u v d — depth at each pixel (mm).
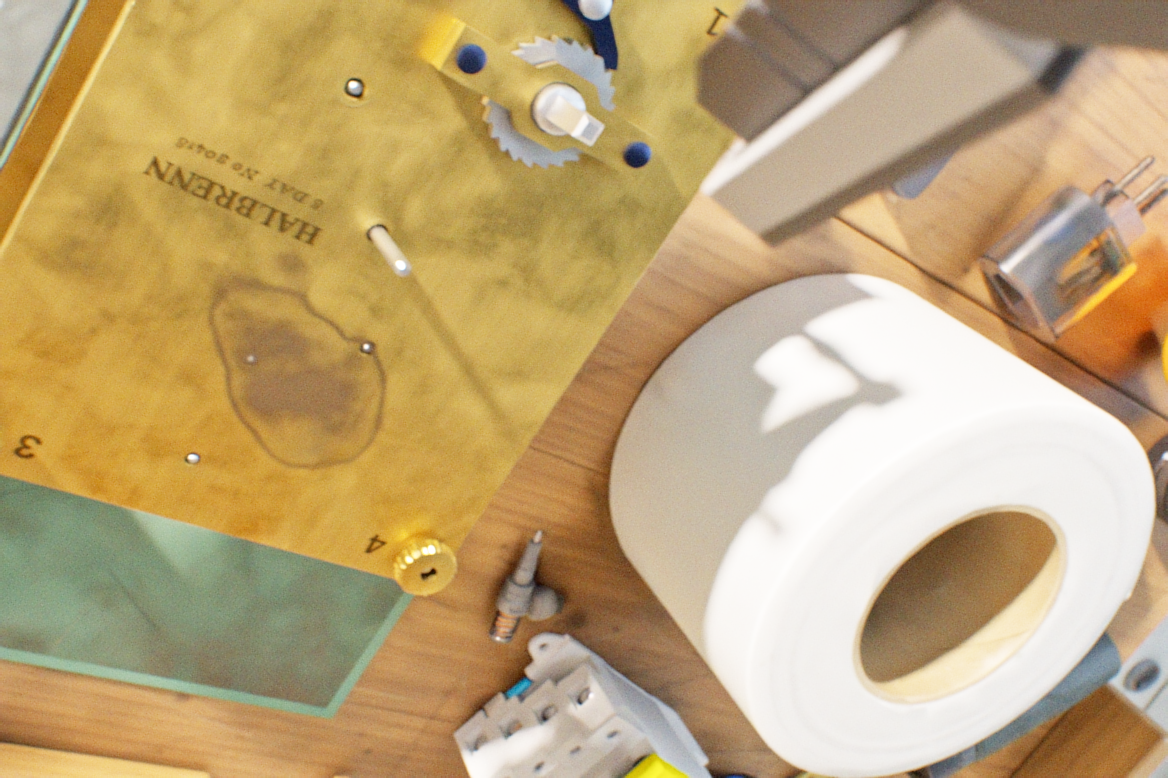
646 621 483
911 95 62
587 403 417
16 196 259
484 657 458
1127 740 613
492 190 248
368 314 251
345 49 222
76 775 394
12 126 248
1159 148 463
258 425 254
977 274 459
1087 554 393
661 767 416
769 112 80
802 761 390
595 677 450
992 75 57
